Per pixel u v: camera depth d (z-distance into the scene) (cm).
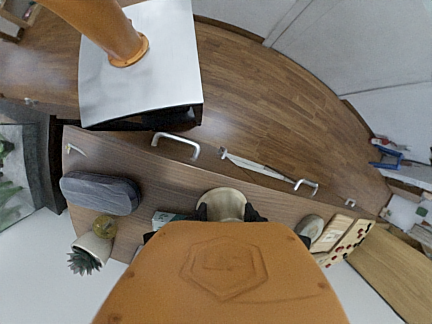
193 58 24.4
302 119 93.8
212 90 84.3
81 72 21.8
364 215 26.4
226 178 17.4
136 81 24.9
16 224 12.0
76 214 17.9
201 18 60.8
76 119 25.5
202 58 76.4
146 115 61.6
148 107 27.1
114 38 14.0
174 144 37.0
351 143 104.4
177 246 5.8
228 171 25.4
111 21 10.4
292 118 93.2
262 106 89.5
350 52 38.0
